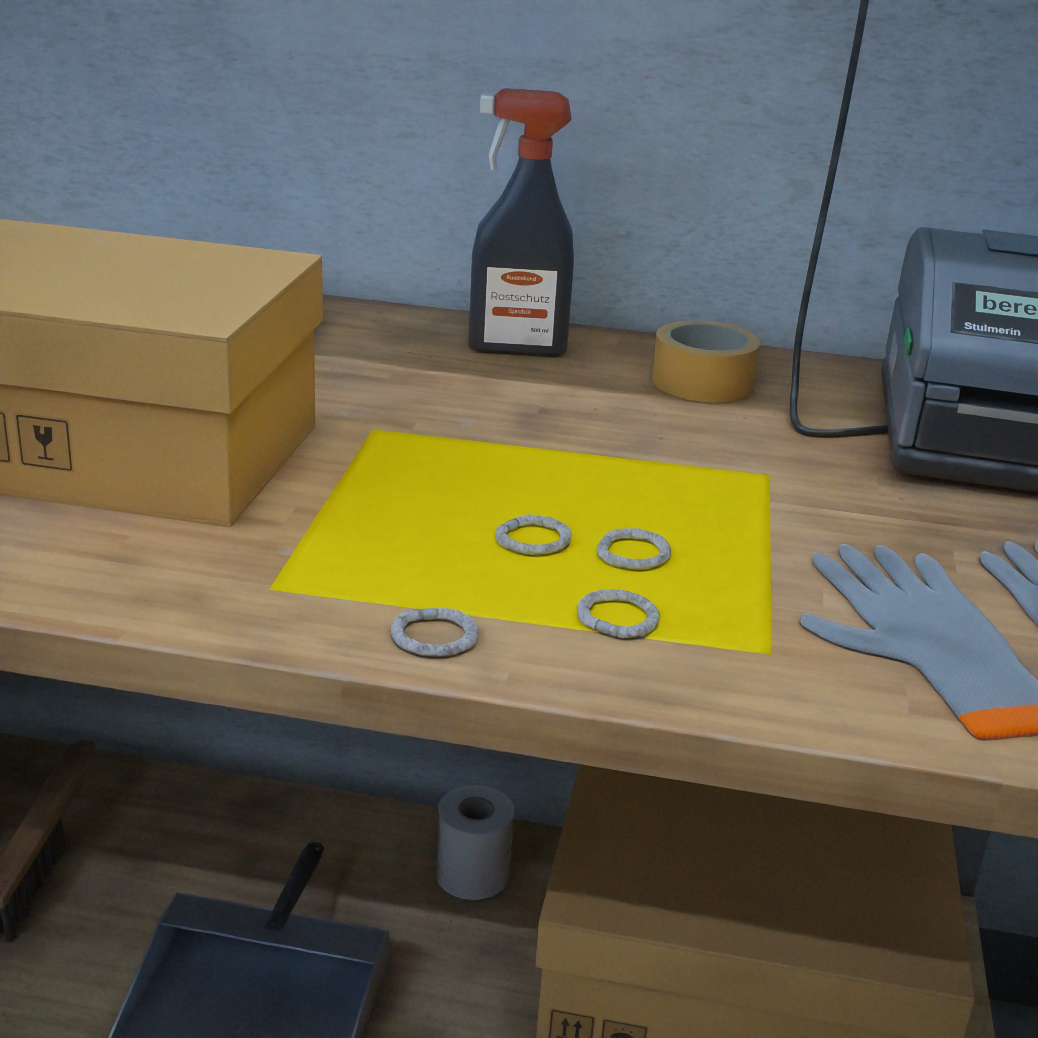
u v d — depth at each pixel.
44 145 1.593
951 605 1.028
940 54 1.374
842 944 1.310
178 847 1.700
